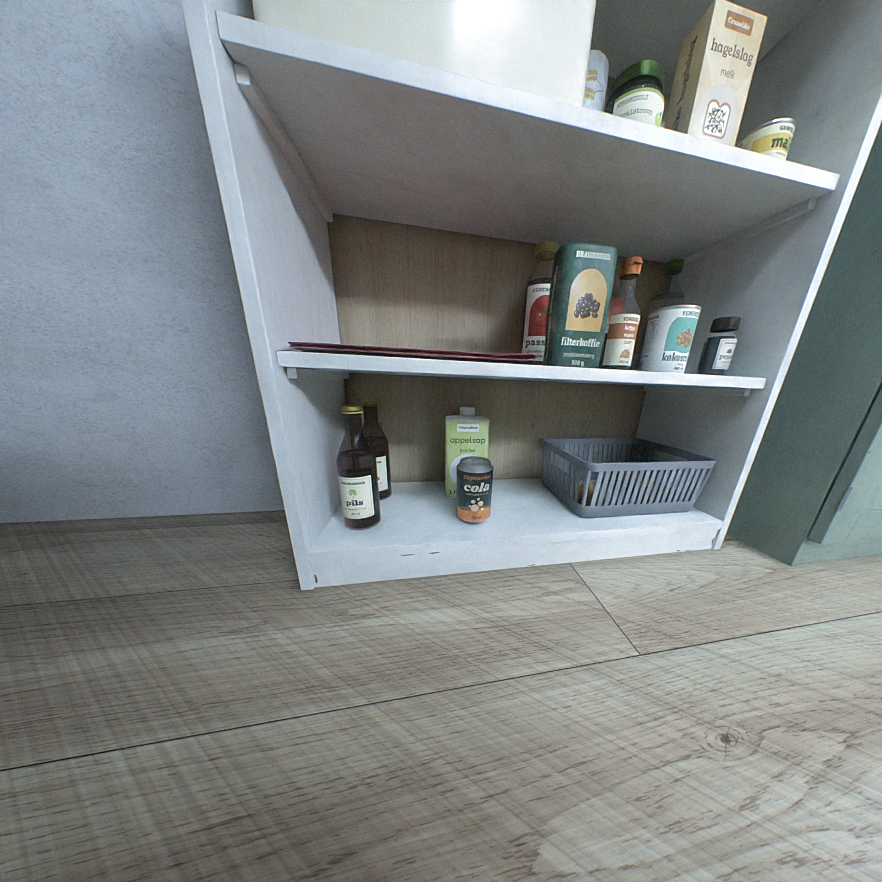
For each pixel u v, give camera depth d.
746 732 0.250
